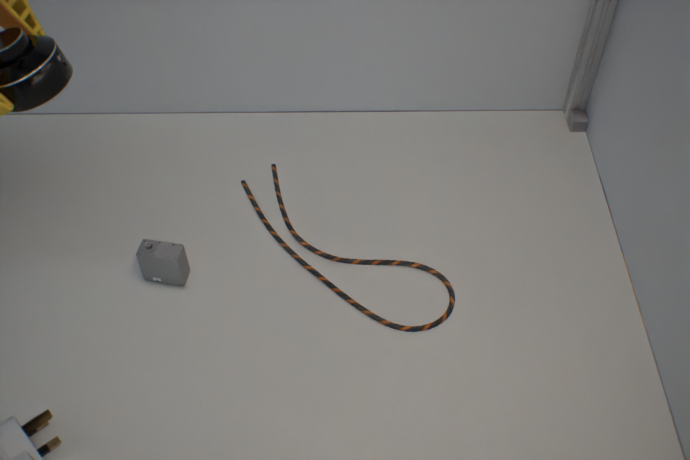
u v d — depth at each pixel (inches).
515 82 33.03
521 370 25.41
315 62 32.27
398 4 30.07
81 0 30.02
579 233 29.35
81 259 28.88
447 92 33.48
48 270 28.55
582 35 31.04
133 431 24.17
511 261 28.49
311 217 30.12
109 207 30.65
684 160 23.22
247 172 31.85
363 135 33.27
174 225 29.95
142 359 25.92
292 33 31.15
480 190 30.95
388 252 28.87
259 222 29.98
